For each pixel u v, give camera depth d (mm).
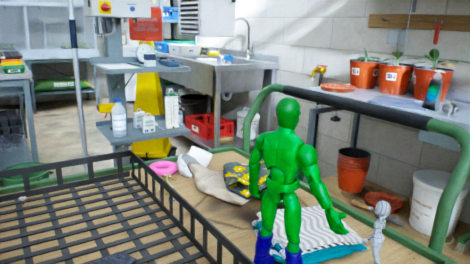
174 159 1007
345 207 761
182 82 3130
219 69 2631
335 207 782
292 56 2810
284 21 2835
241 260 502
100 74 5549
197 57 3314
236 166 941
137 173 922
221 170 958
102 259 557
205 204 774
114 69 1689
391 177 2216
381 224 538
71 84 4841
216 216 727
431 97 1569
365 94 1899
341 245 622
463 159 604
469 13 1718
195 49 3338
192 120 3259
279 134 473
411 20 1957
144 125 1903
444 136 1431
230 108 3695
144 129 1909
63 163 806
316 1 2533
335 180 2280
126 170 935
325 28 2496
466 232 1724
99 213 725
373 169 2319
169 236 648
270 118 3059
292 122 465
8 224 668
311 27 2604
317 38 2569
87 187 827
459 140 626
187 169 907
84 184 844
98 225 675
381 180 2280
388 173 2230
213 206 765
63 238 632
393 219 1809
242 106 3500
